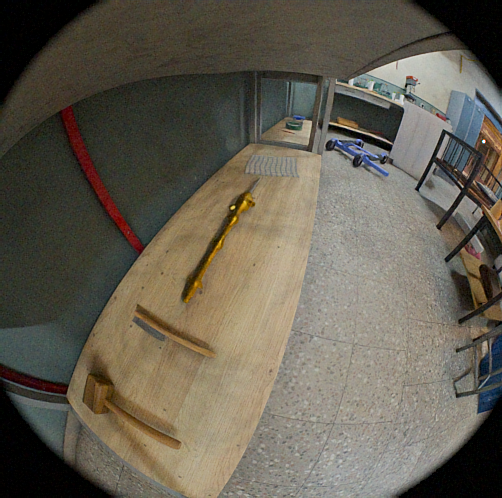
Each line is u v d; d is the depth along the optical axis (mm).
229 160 1075
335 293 614
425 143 1090
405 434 180
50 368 161
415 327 478
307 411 351
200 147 742
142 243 582
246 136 1194
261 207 686
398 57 59
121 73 130
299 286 470
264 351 360
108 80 131
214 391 294
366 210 947
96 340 325
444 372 294
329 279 654
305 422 326
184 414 247
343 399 362
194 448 186
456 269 632
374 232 825
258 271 501
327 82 1895
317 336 514
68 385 206
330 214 907
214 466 154
